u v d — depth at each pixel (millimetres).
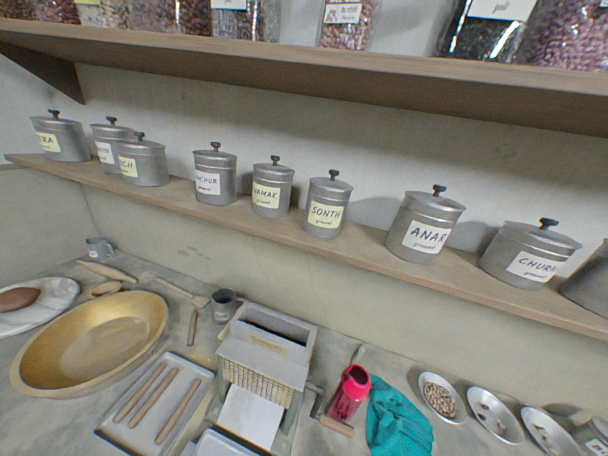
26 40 470
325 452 492
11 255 779
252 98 555
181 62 409
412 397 637
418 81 276
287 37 477
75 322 636
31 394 450
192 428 491
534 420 627
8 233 757
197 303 810
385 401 608
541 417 626
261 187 488
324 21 328
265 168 470
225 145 634
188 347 661
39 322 625
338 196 419
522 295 388
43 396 450
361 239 499
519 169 449
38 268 861
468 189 492
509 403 671
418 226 400
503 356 644
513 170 453
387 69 264
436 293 626
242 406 477
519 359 632
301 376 407
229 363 423
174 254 926
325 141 544
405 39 420
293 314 853
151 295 741
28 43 500
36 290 671
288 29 471
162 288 862
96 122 750
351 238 494
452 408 618
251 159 628
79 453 428
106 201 917
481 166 467
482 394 660
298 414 537
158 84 618
